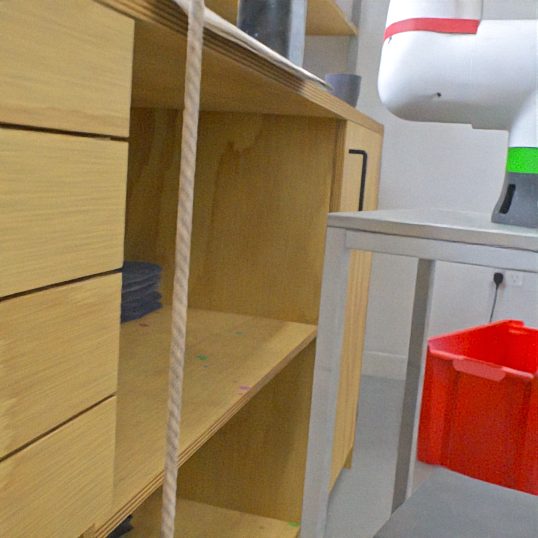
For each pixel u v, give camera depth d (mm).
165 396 885
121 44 480
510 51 848
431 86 898
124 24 481
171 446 537
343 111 1256
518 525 975
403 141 2694
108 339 508
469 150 2628
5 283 387
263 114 1338
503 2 2539
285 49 1271
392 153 2710
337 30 2590
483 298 2671
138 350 1086
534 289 2614
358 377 1842
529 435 1754
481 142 2613
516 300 2637
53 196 422
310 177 1325
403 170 2705
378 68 2691
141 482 646
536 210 846
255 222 1366
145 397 876
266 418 1403
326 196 1320
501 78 853
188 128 506
